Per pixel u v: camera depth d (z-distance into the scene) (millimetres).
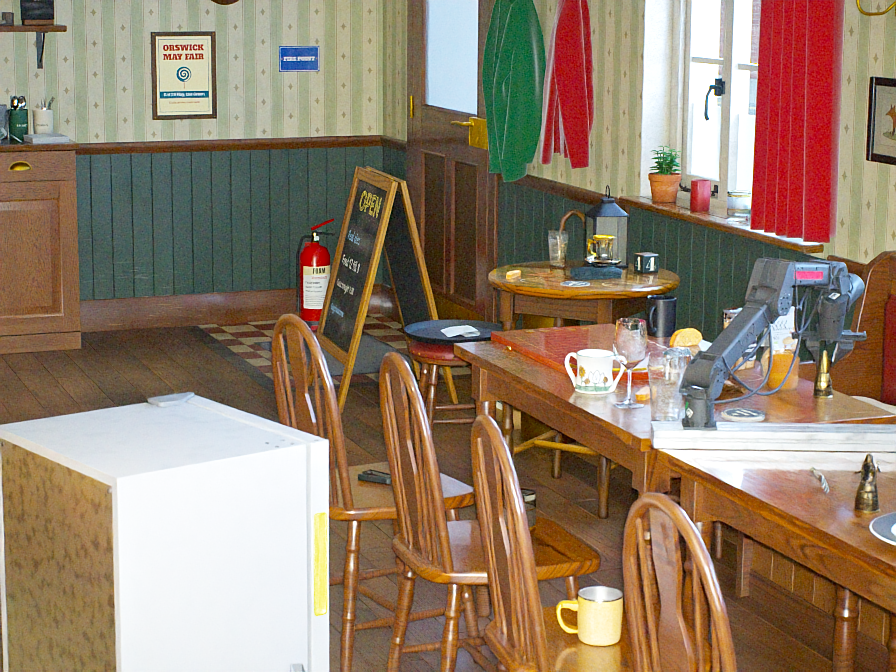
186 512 3546
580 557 4369
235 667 3668
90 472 3522
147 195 9184
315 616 3767
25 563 3774
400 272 7939
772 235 6084
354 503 4779
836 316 4503
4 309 8634
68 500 3602
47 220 8630
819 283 4408
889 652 4390
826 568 3665
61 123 8979
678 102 6955
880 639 4906
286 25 9281
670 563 3203
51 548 3679
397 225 7752
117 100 9053
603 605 3792
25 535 3761
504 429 6358
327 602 3780
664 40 6956
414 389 4215
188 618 3585
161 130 9153
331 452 4725
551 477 6717
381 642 5110
